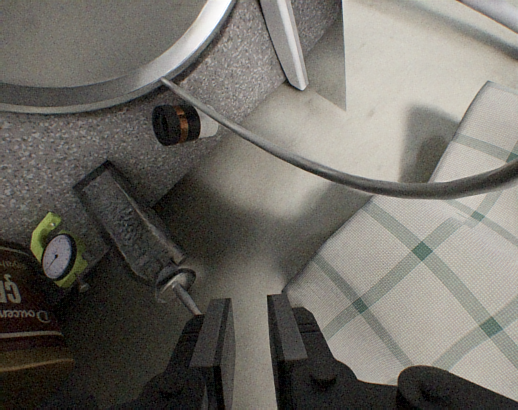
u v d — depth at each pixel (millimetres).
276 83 335
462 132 209
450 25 329
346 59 349
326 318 190
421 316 152
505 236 195
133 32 186
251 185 319
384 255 169
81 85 185
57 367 174
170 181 320
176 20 201
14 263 206
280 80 337
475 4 265
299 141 323
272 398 238
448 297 147
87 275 334
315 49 251
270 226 296
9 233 218
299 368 51
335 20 200
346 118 318
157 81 210
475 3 264
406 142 290
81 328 311
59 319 323
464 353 142
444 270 150
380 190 94
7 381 145
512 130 183
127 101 204
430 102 299
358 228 182
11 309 173
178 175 323
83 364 294
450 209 215
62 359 176
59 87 175
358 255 176
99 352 294
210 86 271
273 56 302
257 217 303
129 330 295
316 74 288
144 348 283
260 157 329
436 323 149
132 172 273
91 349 298
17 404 166
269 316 79
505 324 133
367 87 326
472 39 314
